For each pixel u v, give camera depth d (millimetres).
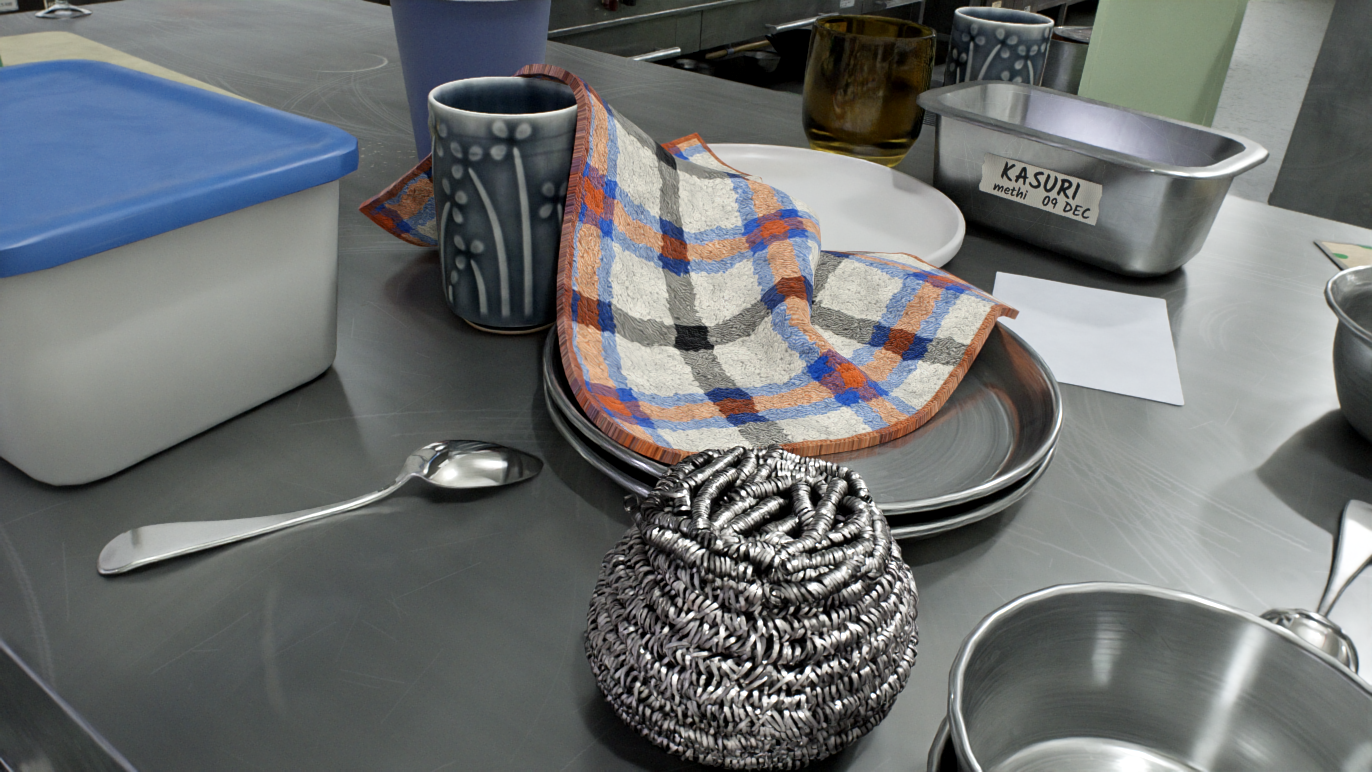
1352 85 2804
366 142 657
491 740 249
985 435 367
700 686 224
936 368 392
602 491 342
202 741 243
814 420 361
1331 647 274
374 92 764
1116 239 518
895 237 539
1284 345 472
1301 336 481
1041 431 349
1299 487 367
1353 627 302
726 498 249
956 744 177
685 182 450
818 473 252
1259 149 521
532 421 377
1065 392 420
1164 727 224
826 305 430
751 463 253
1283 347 470
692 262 431
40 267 276
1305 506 357
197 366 341
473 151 387
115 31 904
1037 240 552
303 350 378
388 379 397
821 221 553
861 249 521
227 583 292
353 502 325
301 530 315
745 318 406
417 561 305
